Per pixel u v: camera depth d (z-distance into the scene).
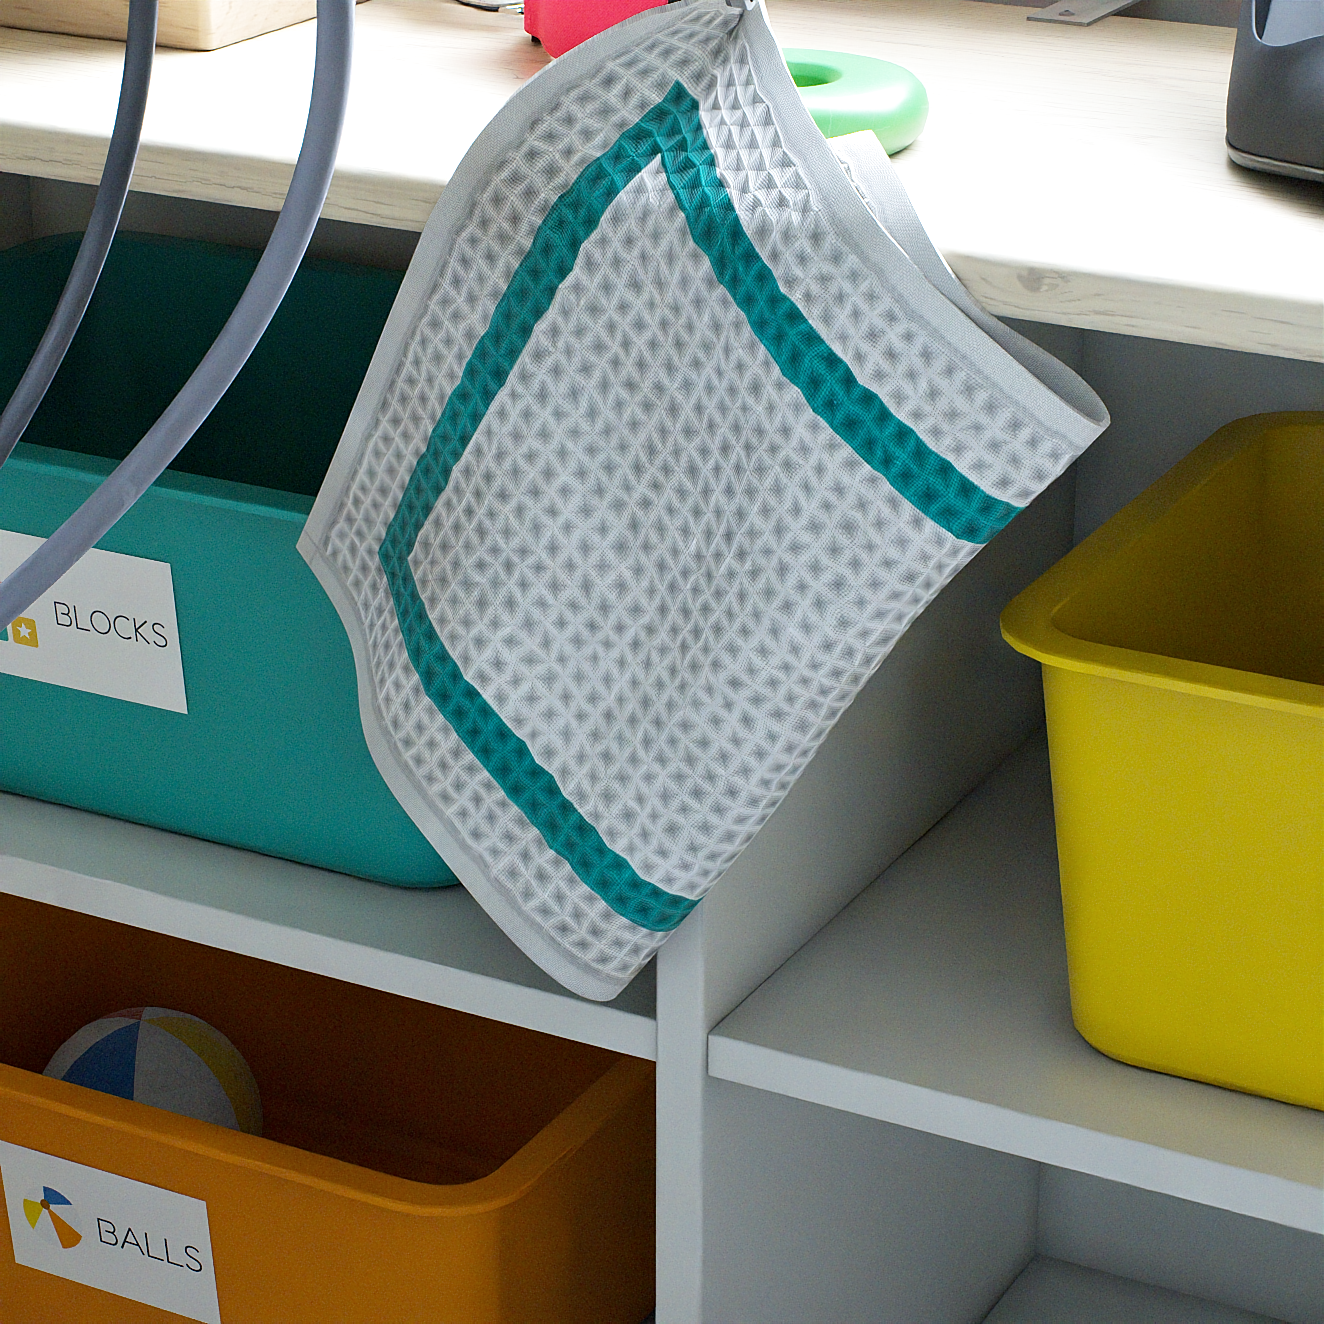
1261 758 1.017
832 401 0.979
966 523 0.977
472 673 1.062
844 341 0.976
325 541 1.125
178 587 1.197
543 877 1.068
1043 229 0.980
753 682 1.010
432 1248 1.246
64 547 0.550
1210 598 1.190
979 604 1.268
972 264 0.961
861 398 0.976
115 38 1.218
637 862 1.052
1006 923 1.190
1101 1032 1.091
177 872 1.225
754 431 0.994
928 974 1.153
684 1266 1.148
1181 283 0.934
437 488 1.064
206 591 1.191
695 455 1.015
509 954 1.166
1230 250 0.959
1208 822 1.036
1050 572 1.088
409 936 1.179
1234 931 1.049
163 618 1.206
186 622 1.202
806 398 0.982
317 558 1.132
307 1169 1.246
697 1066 1.117
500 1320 1.279
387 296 1.408
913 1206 1.323
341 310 1.420
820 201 0.979
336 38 0.531
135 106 0.517
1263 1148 1.046
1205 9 1.305
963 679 1.267
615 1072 1.315
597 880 1.060
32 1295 1.367
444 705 1.070
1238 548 1.212
